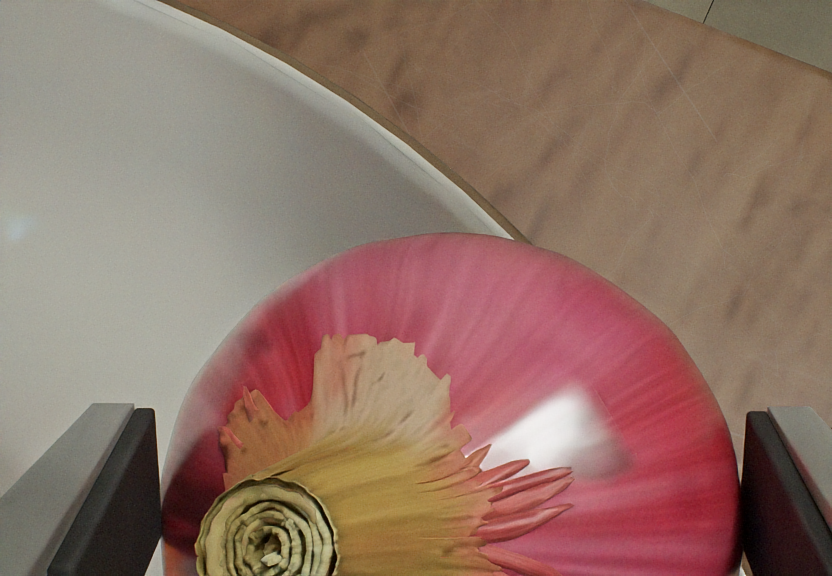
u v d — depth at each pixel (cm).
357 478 11.6
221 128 20.9
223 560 11.5
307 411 12.7
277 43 30.7
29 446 24.4
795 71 30.7
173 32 20.0
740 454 27.9
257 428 13.0
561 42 30.8
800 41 116.8
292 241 21.8
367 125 19.4
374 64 30.6
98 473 12.6
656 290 29.0
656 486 12.4
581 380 12.5
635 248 29.3
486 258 13.4
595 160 29.9
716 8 117.7
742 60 30.8
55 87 21.7
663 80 30.6
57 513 11.5
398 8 31.1
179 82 20.7
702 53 30.8
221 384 13.7
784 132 30.2
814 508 11.8
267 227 21.9
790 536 12.0
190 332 23.4
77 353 23.9
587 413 12.4
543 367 12.5
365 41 30.8
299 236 21.6
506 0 31.2
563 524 12.1
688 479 12.6
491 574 12.0
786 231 29.5
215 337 23.3
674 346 13.4
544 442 12.3
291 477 11.4
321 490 11.3
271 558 11.1
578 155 30.0
